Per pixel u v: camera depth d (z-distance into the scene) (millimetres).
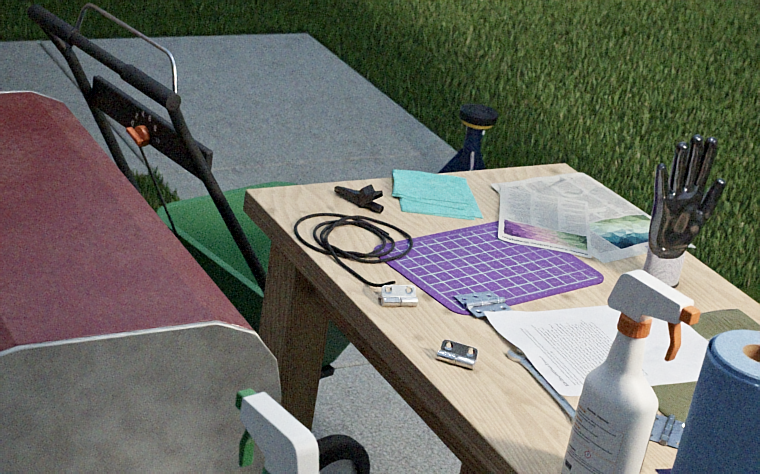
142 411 1513
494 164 4889
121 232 1650
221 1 5882
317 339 2399
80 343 1439
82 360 1449
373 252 2229
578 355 2058
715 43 6434
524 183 2557
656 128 5420
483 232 2359
